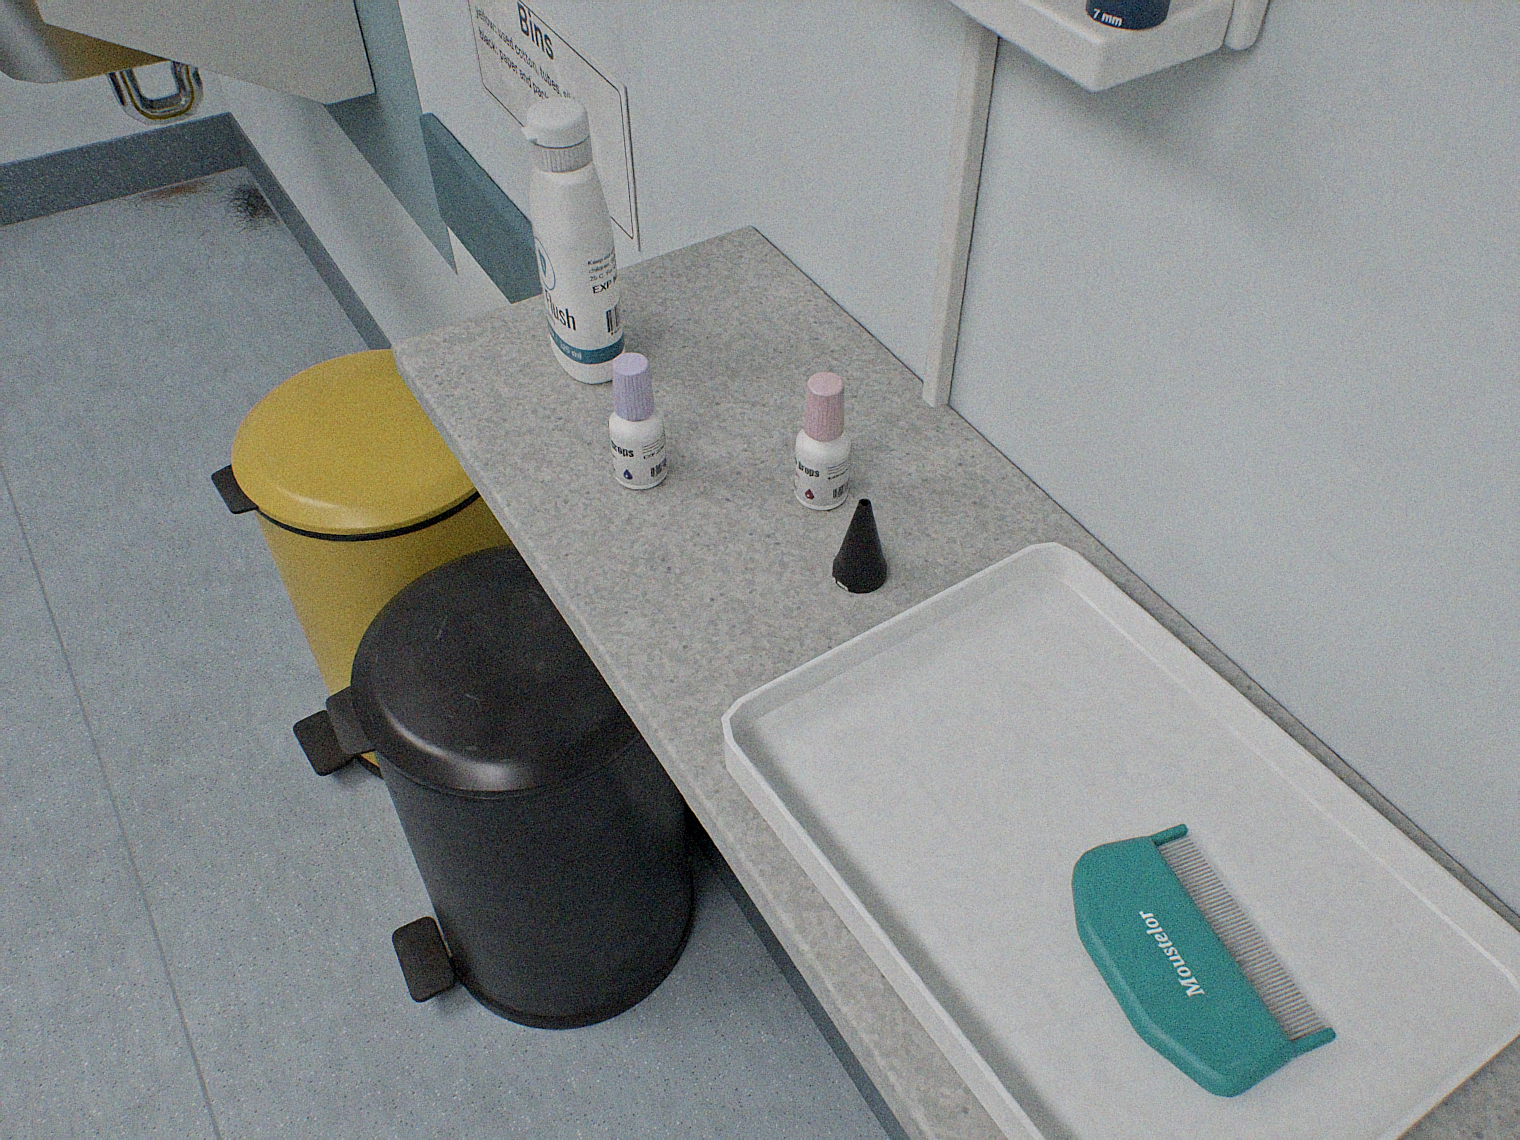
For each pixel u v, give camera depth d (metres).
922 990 0.441
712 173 0.831
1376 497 0.468
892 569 0.605
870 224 0.690
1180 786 0.518
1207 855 0.497
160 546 1.910
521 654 1.126
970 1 0.448
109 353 2.217
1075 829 0.505
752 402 0.687
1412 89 0.397
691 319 0.737
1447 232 0.405
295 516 1.282
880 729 0.537
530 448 0.662
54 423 2.094
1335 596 0.504
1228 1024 0.441
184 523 1.942
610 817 1.159
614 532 0.621
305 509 1.281
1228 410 0.515
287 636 1.793
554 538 0.618
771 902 0.489
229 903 1.518
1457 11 0.377
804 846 0.483
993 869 0.493
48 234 2.457
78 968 1.465
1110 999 0.458
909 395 0.692
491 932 1.266
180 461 2.035
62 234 2.458
